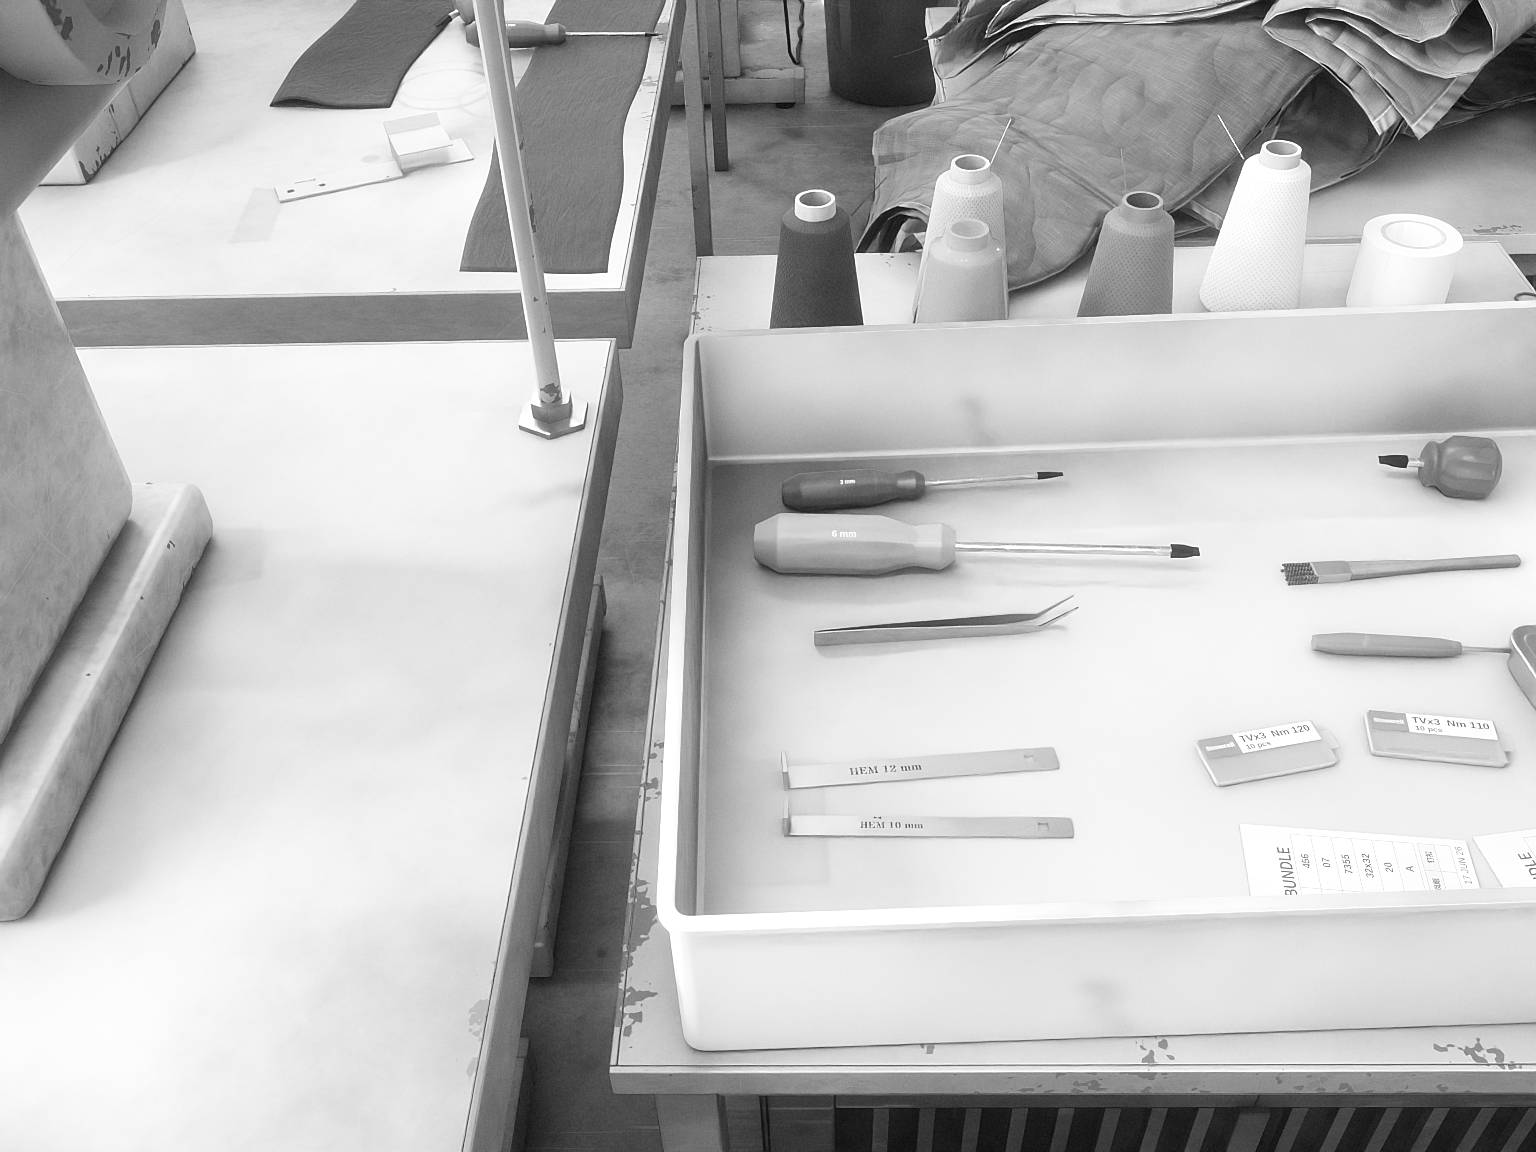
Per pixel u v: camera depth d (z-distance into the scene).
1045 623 0.674
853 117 2.762
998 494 0.758
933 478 0.770
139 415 0.735
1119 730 0.630
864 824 0.593
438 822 0.529
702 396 0.757
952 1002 0.502
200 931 0.496
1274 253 0.833
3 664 0.509
